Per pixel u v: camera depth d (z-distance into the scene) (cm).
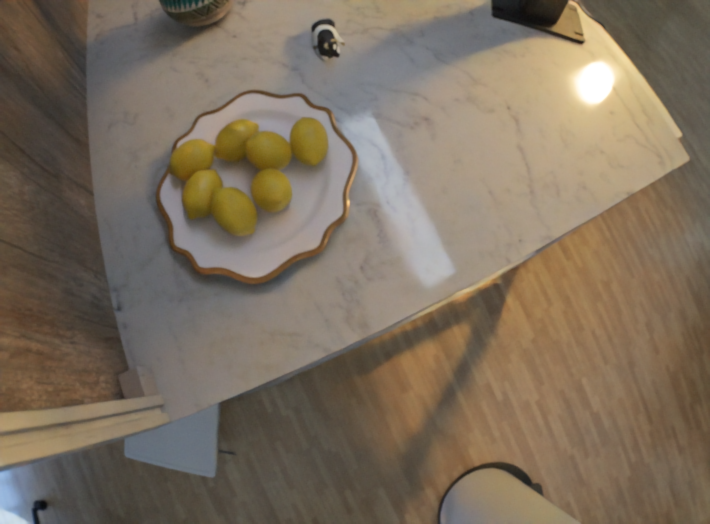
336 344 44.8
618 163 51.7
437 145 51.7
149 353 44.2
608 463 115.8
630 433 118.5
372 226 48.6
